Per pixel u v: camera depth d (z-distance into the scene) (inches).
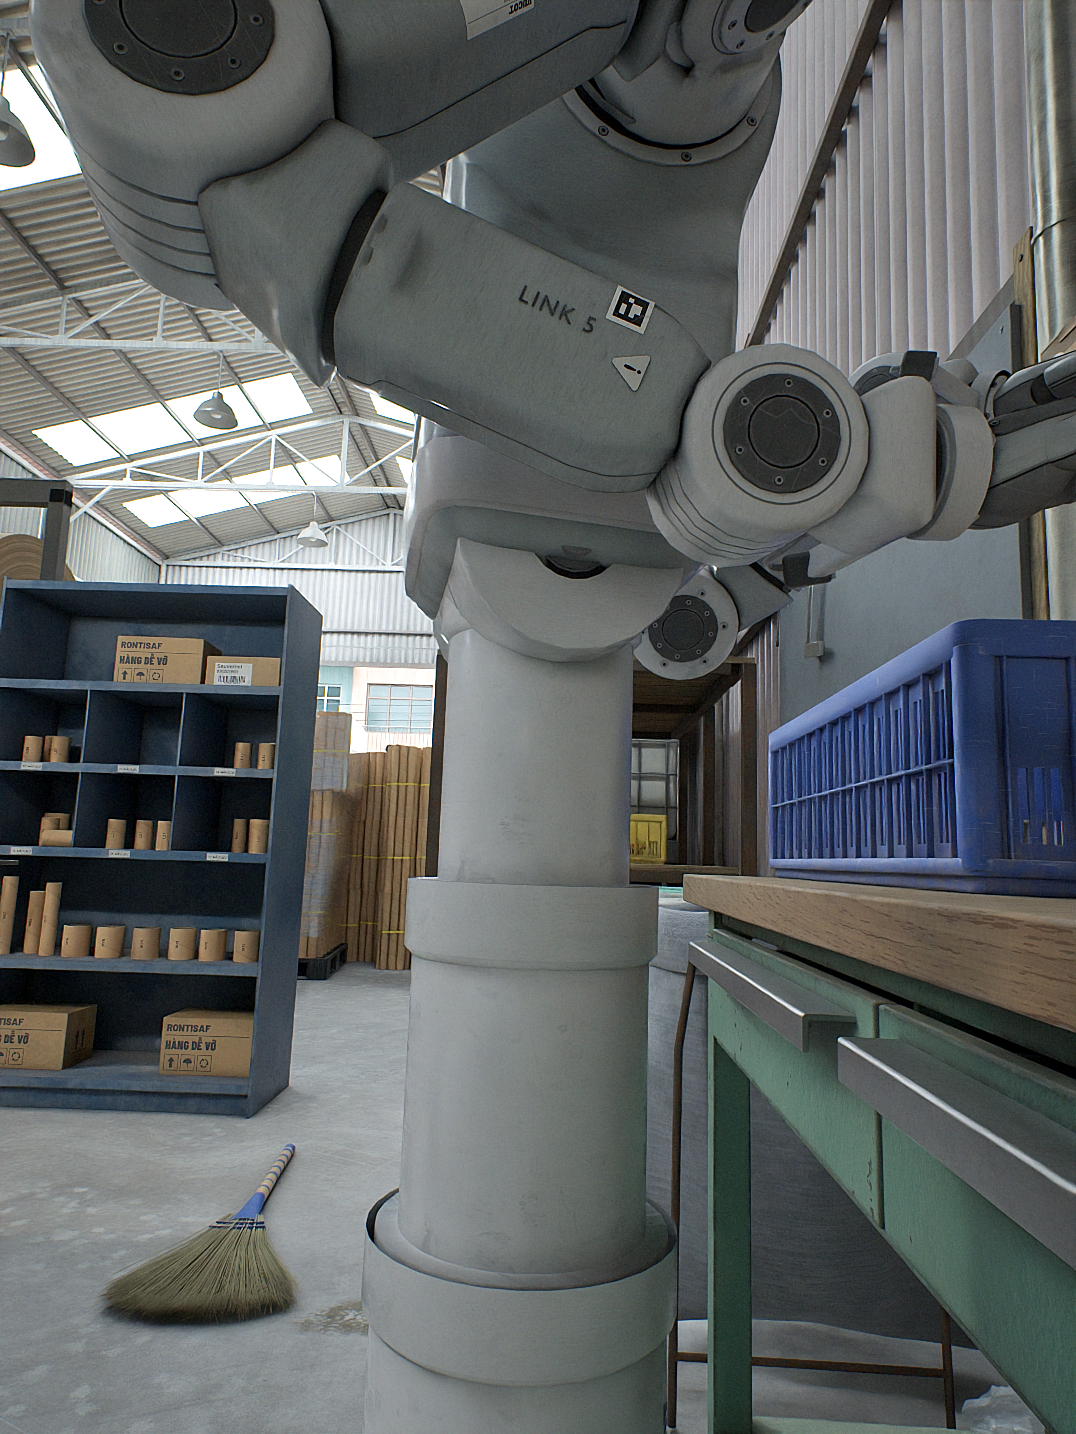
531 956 14.59
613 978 15.19
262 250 10.33
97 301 377.20
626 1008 15.35
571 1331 13.54
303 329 10.84
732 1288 42.77
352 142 10.59
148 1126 109.30
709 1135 44.91
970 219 81.52
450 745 16.64
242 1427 53.39
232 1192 89.20
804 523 10.80
